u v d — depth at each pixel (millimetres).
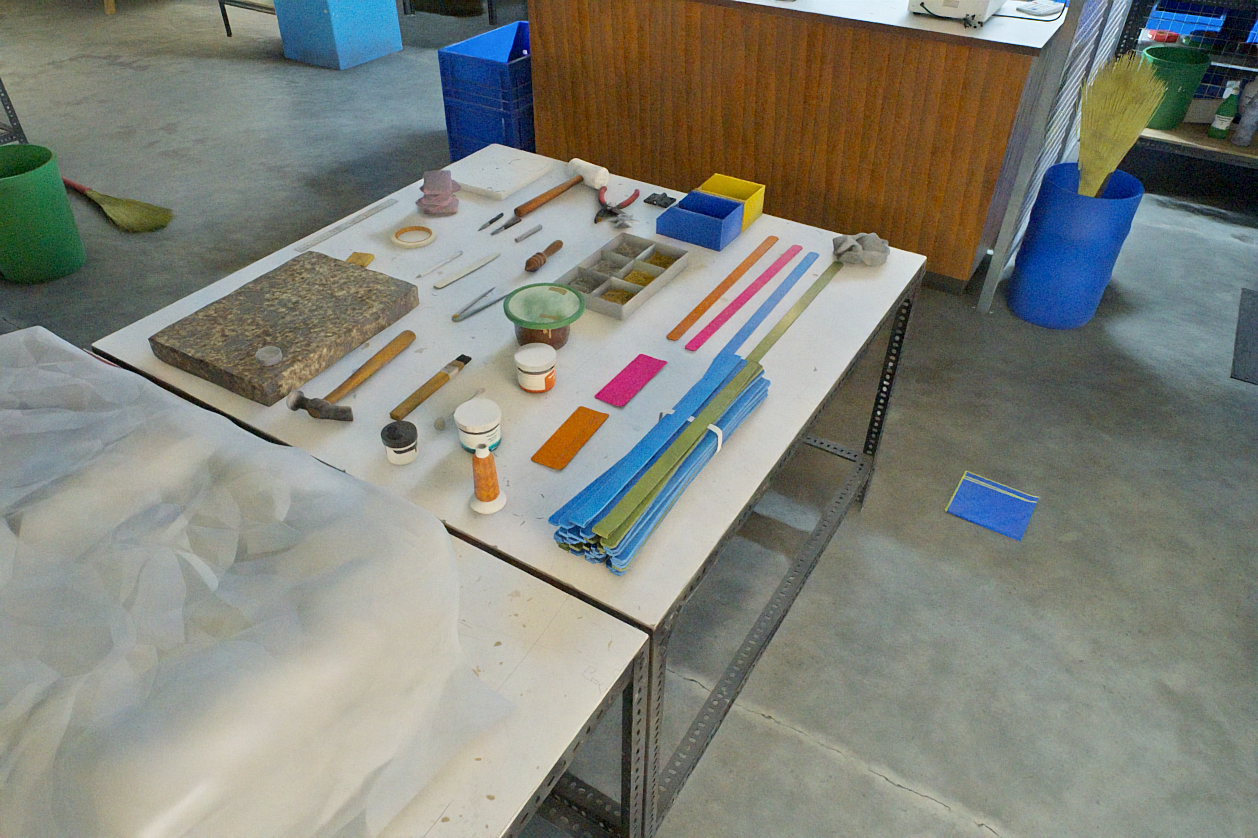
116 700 786
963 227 3096
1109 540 2301
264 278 1731
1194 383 2861
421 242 1933
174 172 4109
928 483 2468
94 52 5573
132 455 1032
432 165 4206
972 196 3022
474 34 5987
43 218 3172
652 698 1227
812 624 2075
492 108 3901
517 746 993
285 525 967
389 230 1998
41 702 780
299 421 1450
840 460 2541
